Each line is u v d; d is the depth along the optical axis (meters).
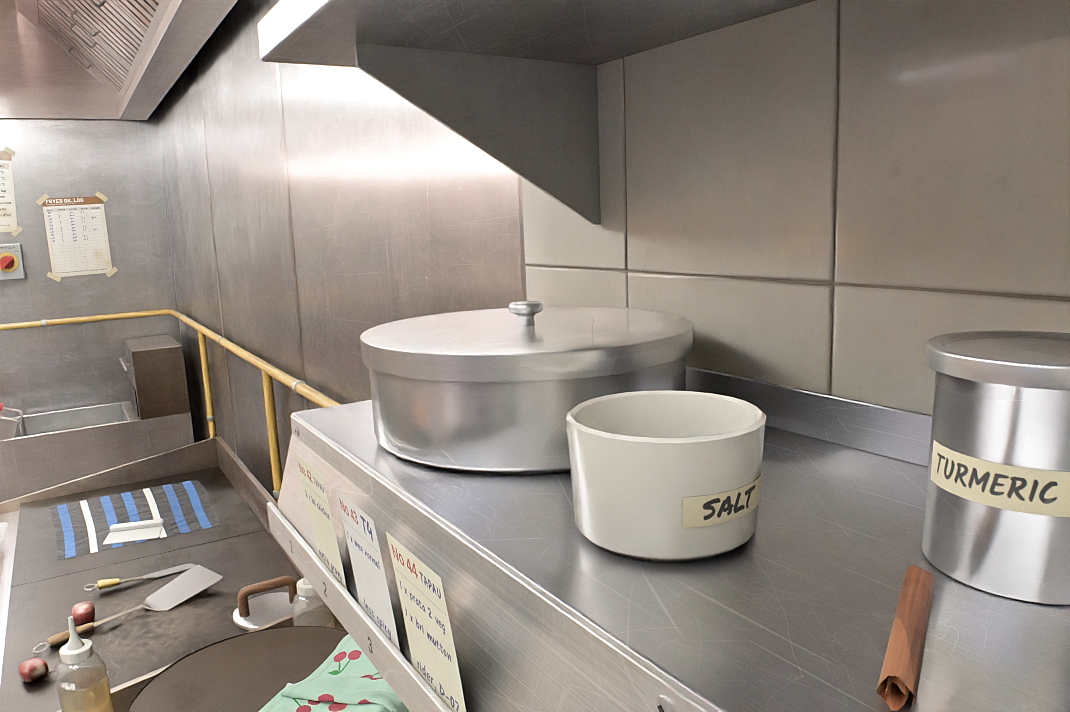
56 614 1.370
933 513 0.303
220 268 2.167
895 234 0.424
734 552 0.327
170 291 3.059
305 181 1.365
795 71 0.466
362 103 1.087
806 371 0.489
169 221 2.989
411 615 0.347
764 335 0.515
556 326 0.514
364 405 0.622
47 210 2.780
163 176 2.987
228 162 1.908
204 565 1.571
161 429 2.719
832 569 0.307
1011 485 0.269
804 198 0.473
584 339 0.454
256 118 1.615
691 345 0.493
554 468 0.432
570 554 0.331
